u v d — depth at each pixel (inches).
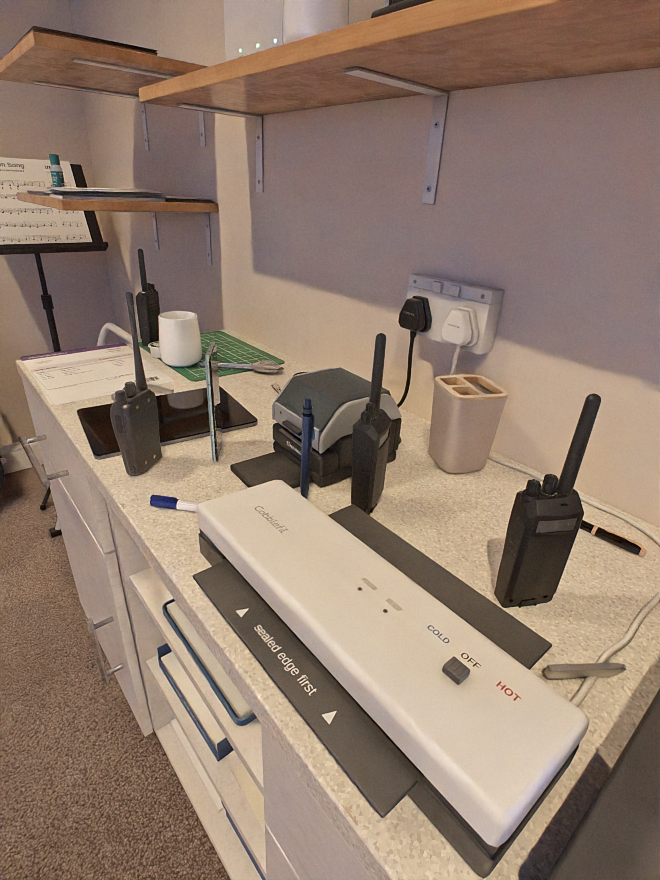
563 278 23.17
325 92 27.13
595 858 9.33
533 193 23.19
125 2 49.27
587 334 23.00
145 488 23.36
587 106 20.46
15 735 41.13
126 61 36.55
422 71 21.29
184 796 37.77
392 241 30.65
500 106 23.27
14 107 61.30
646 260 20.33
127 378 36.05
